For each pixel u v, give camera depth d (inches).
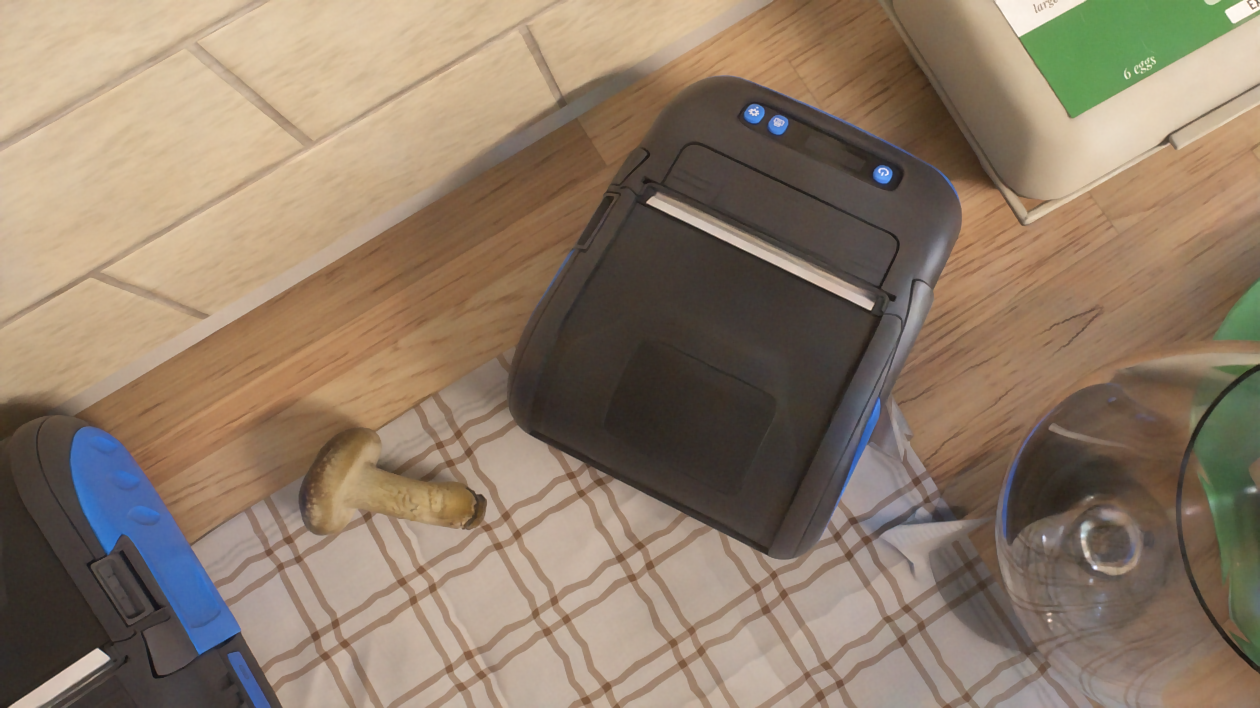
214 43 11.29
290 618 15.56
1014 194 15.44
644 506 15.84
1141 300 16.48
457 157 16.40
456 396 16.20
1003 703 15.28
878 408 14.04
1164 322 16.41
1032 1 14.48
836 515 15.81
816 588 15.60
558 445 14.83
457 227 16.76
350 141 14.35
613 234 14.32
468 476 15.96
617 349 13.86
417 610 15.57
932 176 15.24
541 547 15.75
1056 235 16.69
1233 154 16.94
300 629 15.53
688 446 13.77
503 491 15.91
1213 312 16.44
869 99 17.16
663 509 15.84
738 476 13.72
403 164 15.66
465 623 15.54
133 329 15.36
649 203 14.46
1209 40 14.36
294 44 12.02
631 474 14.32
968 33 14.59
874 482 15.87
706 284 14.25
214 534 15.81
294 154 13.87
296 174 14.30
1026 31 14.39
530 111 16.45
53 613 13.44
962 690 15.32
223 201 13.88
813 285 14.45
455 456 16.02
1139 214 16.75
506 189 16.88
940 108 17.12
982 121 15.18
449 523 15.27
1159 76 14.27
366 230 16.63
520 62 15.06
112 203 12.62
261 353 16.38
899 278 14.36
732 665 15.40
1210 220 16.73
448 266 16.64
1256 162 16.91
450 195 16.87
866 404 13.88
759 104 15.48
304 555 15.74
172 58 11.13
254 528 15.82
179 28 10.82
